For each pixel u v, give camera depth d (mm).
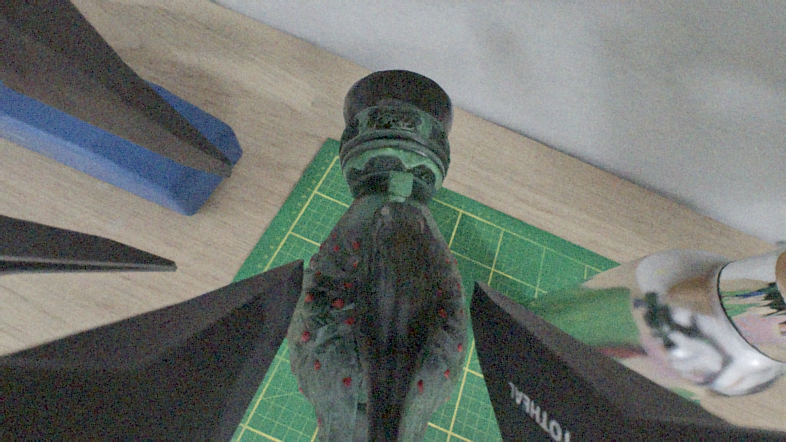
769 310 110
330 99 388
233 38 403
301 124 365
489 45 361
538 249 347
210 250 288
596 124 393
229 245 293
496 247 339
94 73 84
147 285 266
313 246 304
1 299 244
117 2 394
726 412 309
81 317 249
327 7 394
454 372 96
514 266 333
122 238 279
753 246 411
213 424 58
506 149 405
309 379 90
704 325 127
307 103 379
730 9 264
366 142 127
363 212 113
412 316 74
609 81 346
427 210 125
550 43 336
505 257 336
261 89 376
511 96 404
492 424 266
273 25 447
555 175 401
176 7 408
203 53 384
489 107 429
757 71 291
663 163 404
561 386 57
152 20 392
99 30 371
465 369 281
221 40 398
